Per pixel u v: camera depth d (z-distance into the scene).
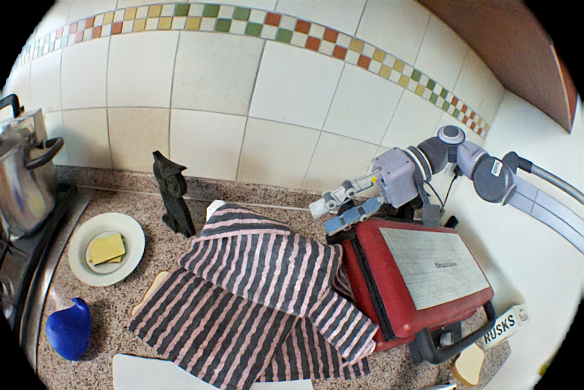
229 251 0.341
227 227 0.320
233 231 0.317
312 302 0.296
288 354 0.264
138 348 0.208
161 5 0.221
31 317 0.118
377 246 0.340
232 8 0.260
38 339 0.105
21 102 0.179
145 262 0.320
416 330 0.233
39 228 0.238
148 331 0.223
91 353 0.161
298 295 0.300
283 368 0.244
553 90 0.140
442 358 0.199
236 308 0.309
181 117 0.370
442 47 0.330
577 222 0.079
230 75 0.341
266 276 0.319
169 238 0.376
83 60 0.225
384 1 0.269
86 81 0.257
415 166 0.276
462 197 0.619
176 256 0.352
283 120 0.414
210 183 0.461
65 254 0.250
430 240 0.388
